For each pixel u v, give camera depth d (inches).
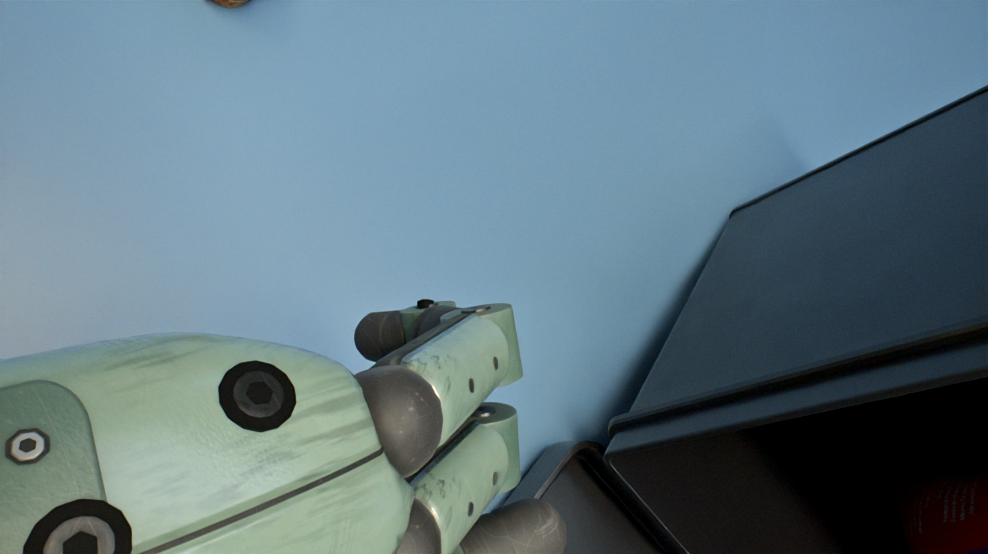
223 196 9.16
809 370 7.61
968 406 13.69
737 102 14.95
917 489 12.92
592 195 12.35
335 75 10.35
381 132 10.53
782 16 16.49
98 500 2.47
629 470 9.71
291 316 9.27
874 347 7.13
